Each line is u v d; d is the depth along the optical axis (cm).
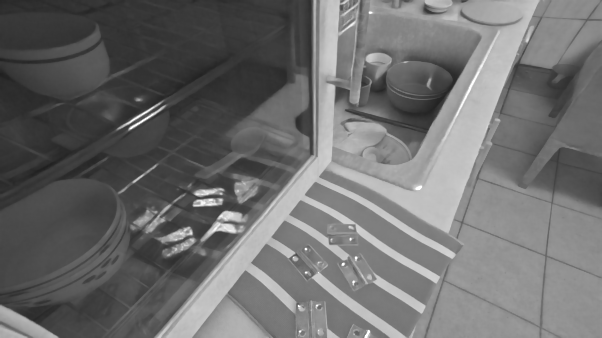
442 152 59.4
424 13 103.1
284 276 42.9
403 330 38.2
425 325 116.4
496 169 168.5
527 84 222.7
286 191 44.8
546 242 139.4
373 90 109.2
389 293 41.3
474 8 102.8
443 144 60.8
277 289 41.7
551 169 168.3
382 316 39.4
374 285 42.0
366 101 103.3
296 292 41.4
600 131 128.3
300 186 47.6
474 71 78.2
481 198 155.5
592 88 122.6
